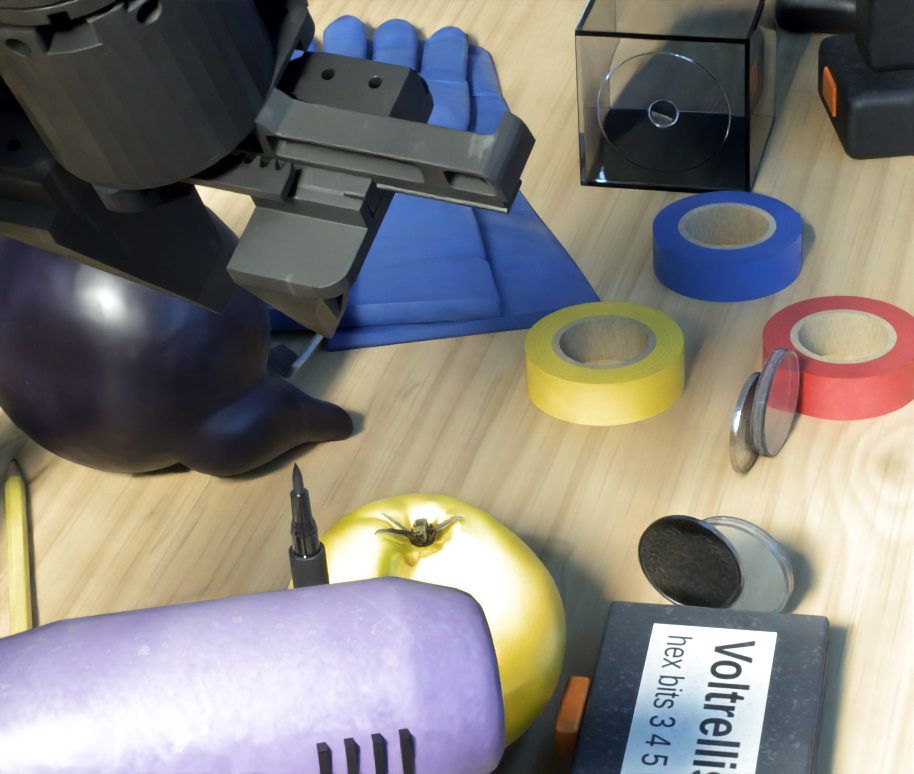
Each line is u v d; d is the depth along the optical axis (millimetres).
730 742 798
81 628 575
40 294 924
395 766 569
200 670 565
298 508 700
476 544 792
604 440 988
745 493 953
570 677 830
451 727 571
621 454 979
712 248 1070
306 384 1033
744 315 1060
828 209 1132
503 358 1042
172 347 921
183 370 925
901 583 901
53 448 958
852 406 987
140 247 643
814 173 1161
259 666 566
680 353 1002
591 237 1123
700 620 851
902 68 1164
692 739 800
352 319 1055
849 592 899
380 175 583
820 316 1020
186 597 917
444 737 570
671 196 1150
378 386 1029
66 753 557
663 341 1010
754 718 807
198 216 663
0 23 536
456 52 1252
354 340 1053
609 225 1131
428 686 568
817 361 991
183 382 927
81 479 984
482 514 811
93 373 924
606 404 991
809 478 959
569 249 1115
